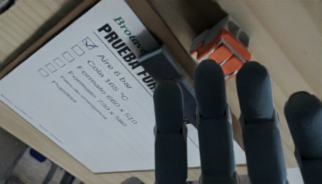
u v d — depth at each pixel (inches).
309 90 7.78
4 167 89.23
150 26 7.99
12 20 10.27
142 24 7.99
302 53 7.03
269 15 6.62
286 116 3.67
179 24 7.73
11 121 17.90
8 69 12.81
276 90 8.20
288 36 6.83
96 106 12.30
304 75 7.48
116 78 10.28
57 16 9.25
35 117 15.61
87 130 14.42
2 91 14.67
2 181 87.75
